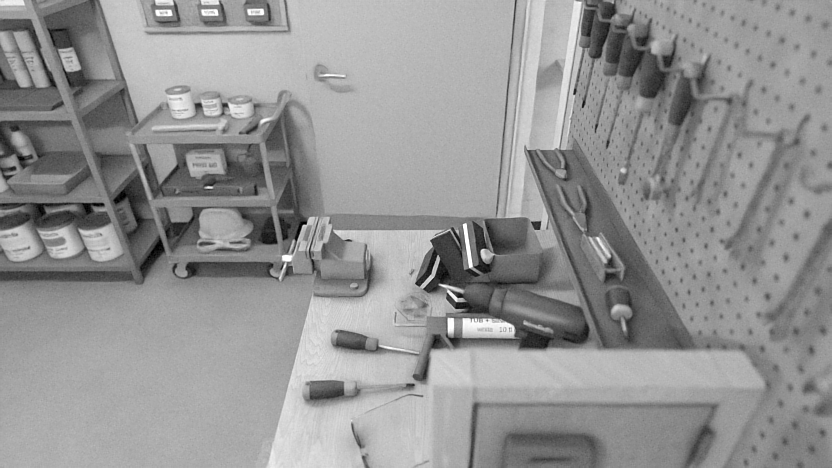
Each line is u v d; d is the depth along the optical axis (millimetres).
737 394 483
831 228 441
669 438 521
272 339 2374
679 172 740
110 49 2445
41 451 1920
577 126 1229
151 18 2385
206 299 2605
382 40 2252
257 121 2352
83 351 2326
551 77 2527
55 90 2371
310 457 897
